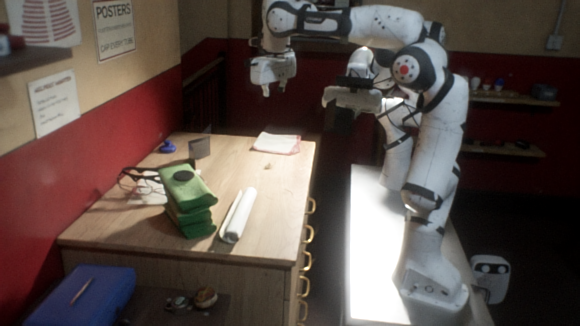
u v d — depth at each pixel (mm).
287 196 1637
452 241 1615
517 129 3281
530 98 3082
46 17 1201
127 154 1750
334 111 1336
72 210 1401
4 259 1122
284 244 1343
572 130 3246
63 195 1347
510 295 2577
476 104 3243
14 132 1119
